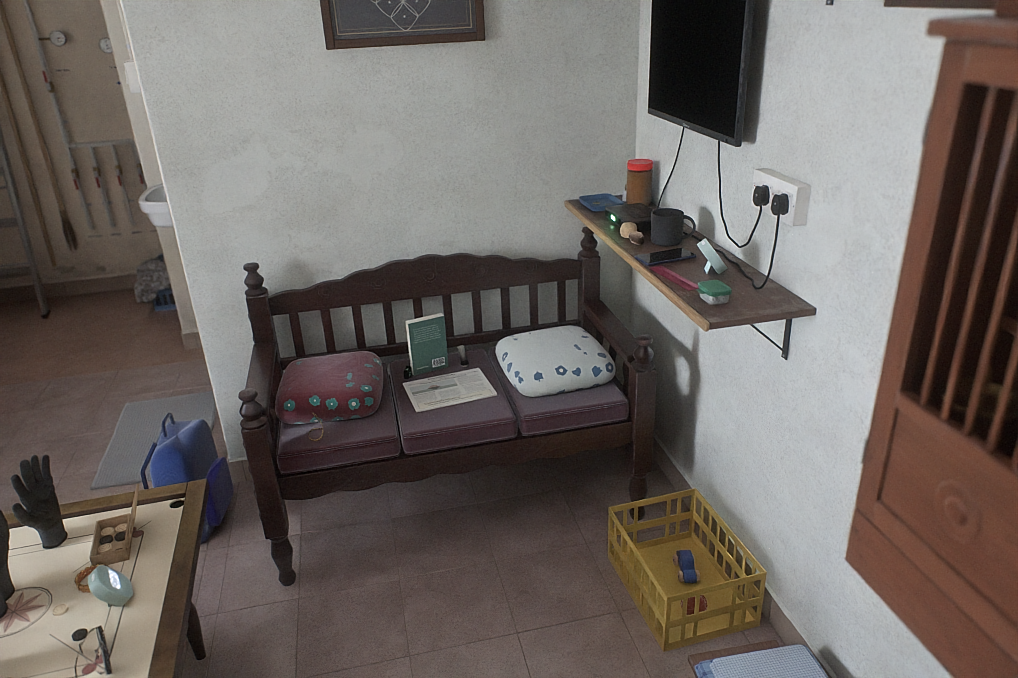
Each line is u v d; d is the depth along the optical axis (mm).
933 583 1019
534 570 2384
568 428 2379
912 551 1049
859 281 1582
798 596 1993
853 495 1699
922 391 996
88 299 4684
